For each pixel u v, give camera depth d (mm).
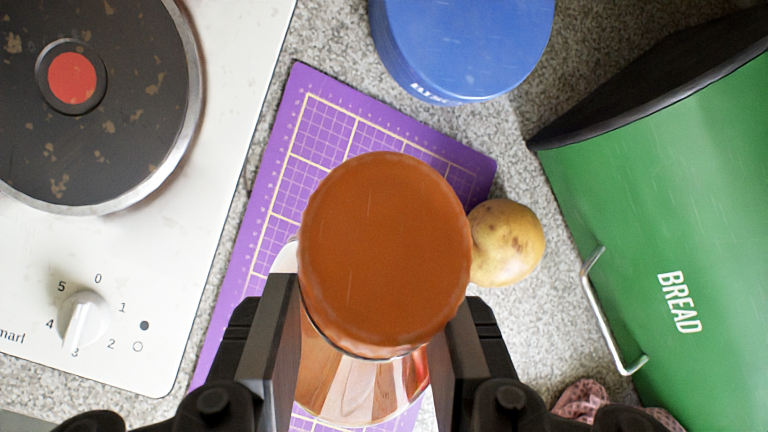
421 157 468
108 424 73
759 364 431
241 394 79
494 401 79
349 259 79
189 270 420
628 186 426
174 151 406
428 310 78
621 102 423
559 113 505
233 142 421
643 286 460
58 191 383
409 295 79
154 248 412
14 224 384
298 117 436
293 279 113
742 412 455
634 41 522
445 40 397
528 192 503
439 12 394
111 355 409
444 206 83
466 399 87
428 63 396
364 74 452
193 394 79
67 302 380
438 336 105
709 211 402
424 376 192
